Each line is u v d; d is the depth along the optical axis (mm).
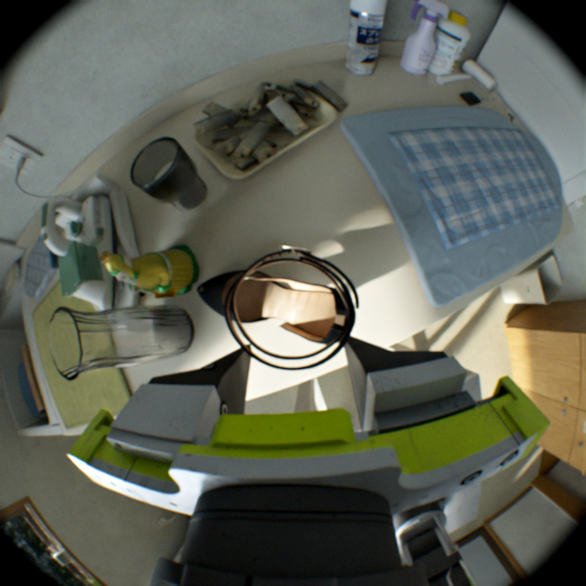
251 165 341
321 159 337
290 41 286
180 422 67
